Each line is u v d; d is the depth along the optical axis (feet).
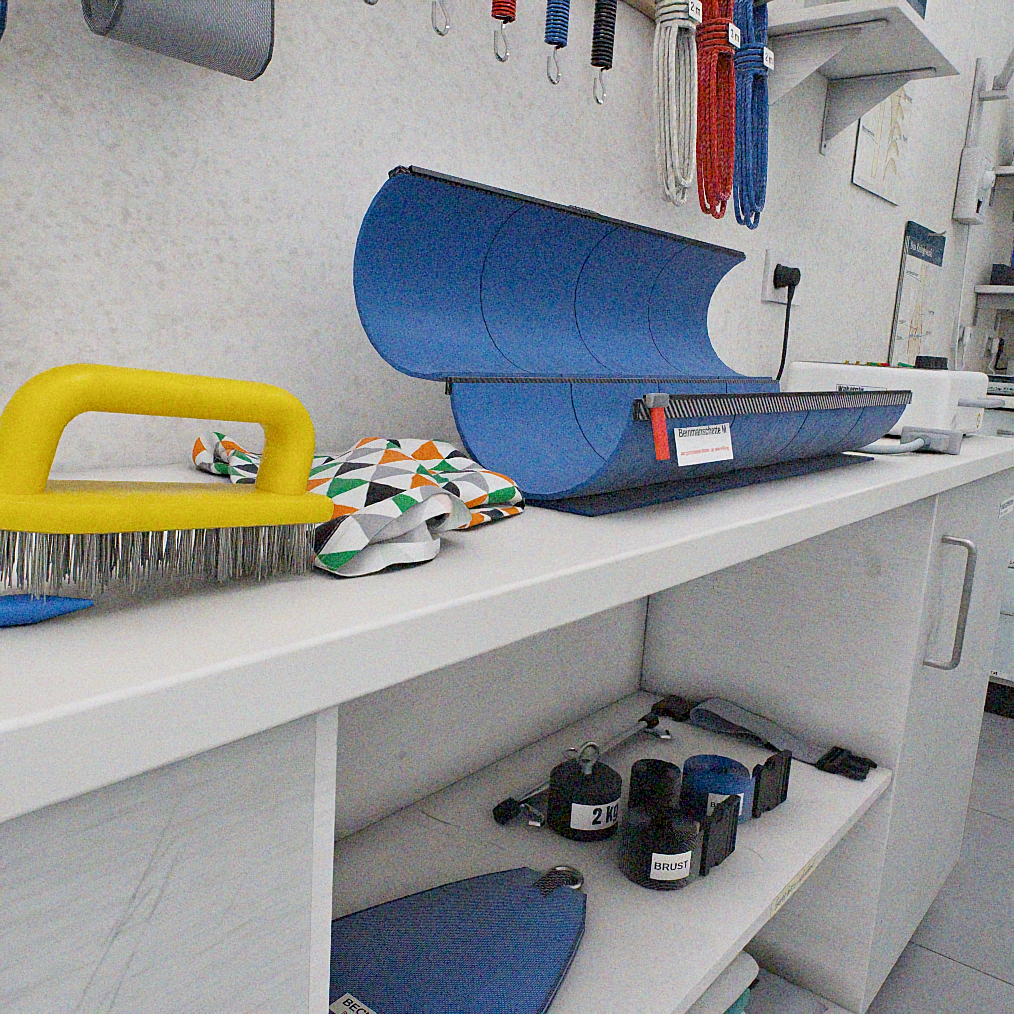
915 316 7.191
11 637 1.052
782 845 3.180
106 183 2.148
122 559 1.182
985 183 7.638
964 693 4.723
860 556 3.810
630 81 3.736
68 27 2.027
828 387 4.661
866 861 3.929
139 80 2.169
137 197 2.211
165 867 1.054
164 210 2.270
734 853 3.110
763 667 4.127
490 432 2.256
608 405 2.705
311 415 2.732
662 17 3.504
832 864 4.024
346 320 2.778
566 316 3.067
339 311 2.751
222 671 1.012
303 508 1.331
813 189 5.353
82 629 1.093
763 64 4.011
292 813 1.195
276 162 2.497
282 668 1.078
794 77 4.568
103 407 1.134
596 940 2.612
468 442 2.178
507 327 2.804
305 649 1.101
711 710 4.083
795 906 4.152
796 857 3.109
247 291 2.492
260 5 2.066
